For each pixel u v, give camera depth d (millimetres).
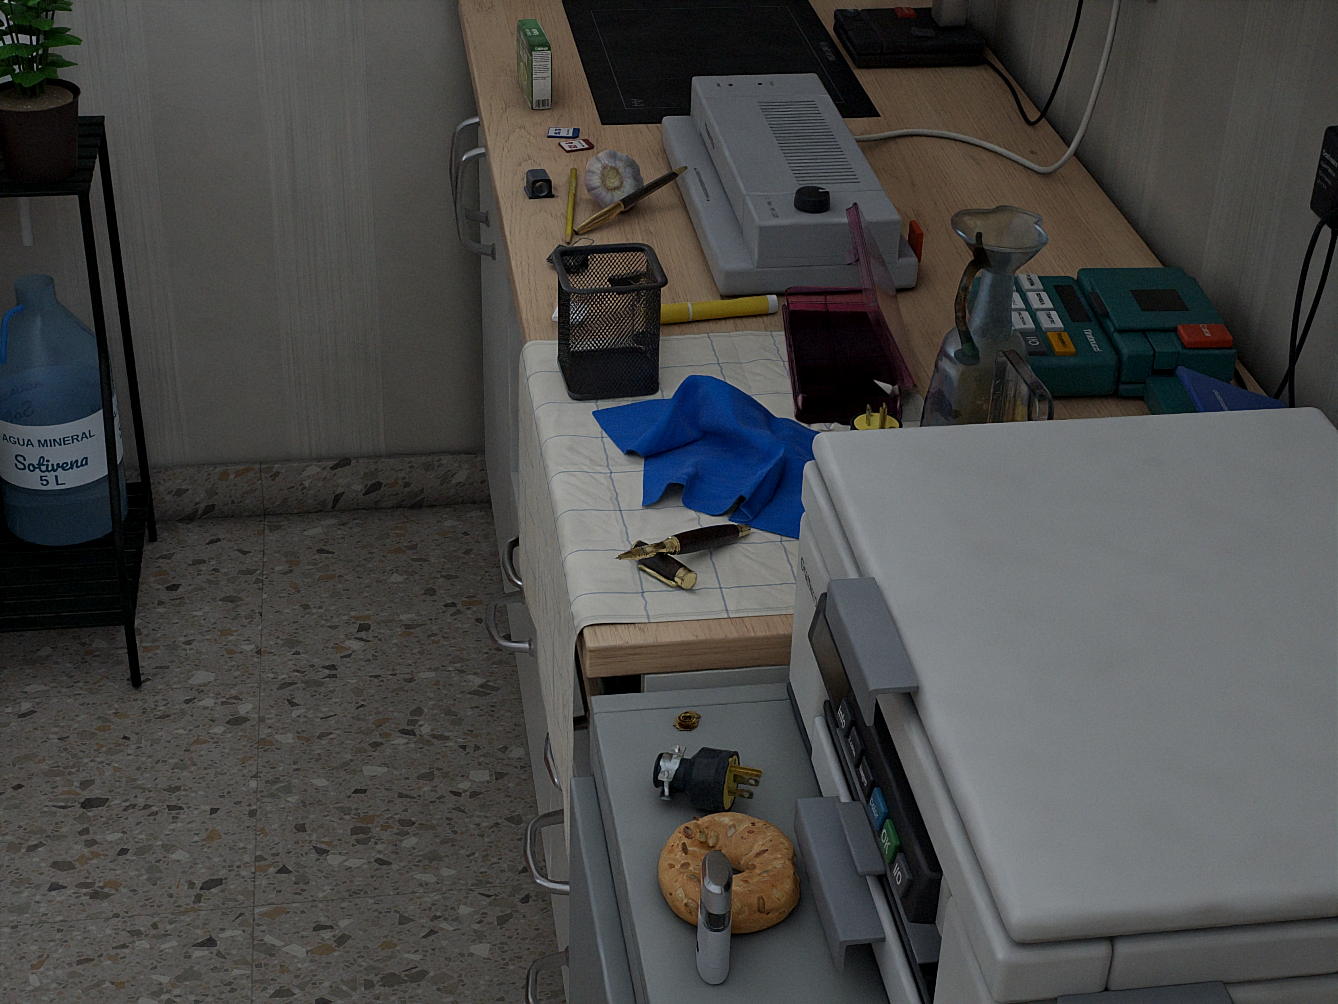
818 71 2334
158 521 2875
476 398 2862
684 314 1795
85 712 2512
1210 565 1171
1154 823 982
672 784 1291
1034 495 1230
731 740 1356
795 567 1483
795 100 2051
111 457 2425
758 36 2426
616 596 1444
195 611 2696
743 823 1248
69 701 2529
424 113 2635
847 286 1851
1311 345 1672
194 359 2768
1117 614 1128
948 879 1013
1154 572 1164
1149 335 1708
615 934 1272
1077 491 1235
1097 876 949
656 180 1984
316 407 2833
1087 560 1172
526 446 1741
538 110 2215
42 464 2561
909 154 2141
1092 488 1239
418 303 2774
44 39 2263
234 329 2754
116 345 2741
